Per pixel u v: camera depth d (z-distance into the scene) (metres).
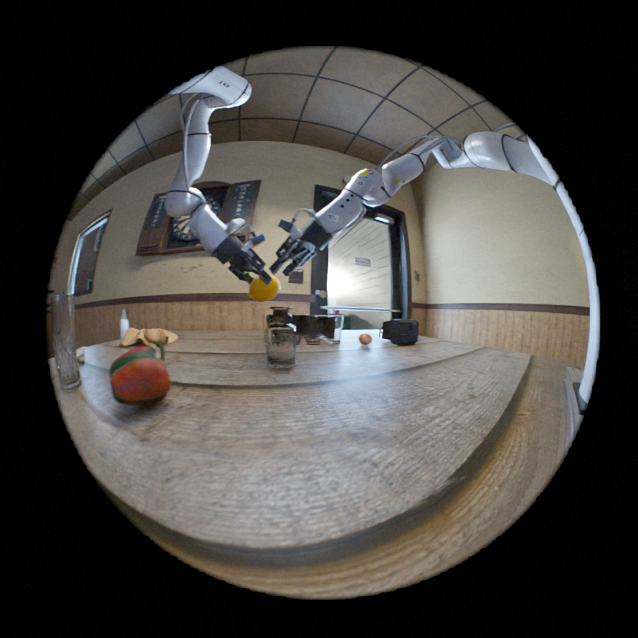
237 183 0.985
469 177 0.815
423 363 0.368
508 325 0.803
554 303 0.349
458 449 0.090
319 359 0.424
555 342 0.338
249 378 0.274
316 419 0.170
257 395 0.216
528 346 0.601
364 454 0.113
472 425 0.114
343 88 0.377
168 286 0.971
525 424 0.066
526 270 0.584
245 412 0.169
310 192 1.269
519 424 0.073
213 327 1.122
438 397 0.196
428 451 0.101
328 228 0.353
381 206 1.495
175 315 1.011
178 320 1.022
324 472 0.094
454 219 1.195
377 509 0.056
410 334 0.632
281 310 0.346
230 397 0.198
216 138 0.794
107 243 0.581
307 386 0.260
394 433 0.137
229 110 0.464
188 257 1.011
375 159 1.361
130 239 0.742
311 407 0.196
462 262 1.222
